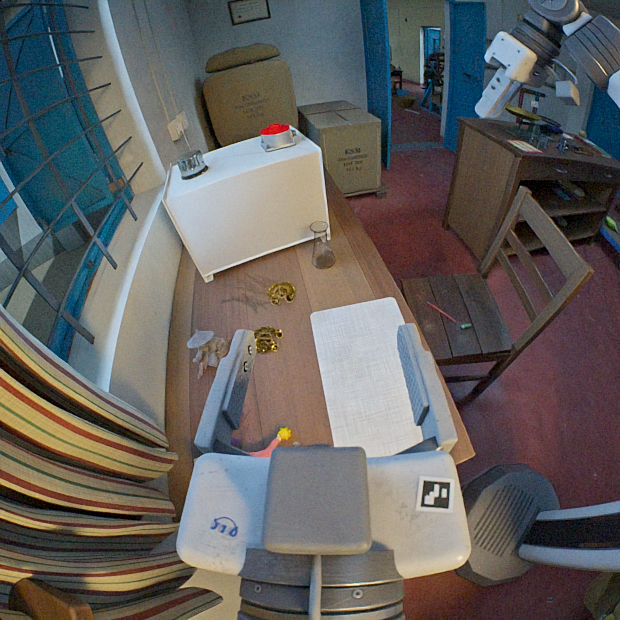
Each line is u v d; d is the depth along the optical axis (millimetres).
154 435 410
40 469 161
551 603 429
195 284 846
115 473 318
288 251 882
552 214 1391
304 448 85
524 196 784
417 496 84
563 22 88
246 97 1501
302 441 533
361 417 547
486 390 1247
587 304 1426
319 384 606
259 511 84
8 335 160
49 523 120
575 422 1011
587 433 950
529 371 1255
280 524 65
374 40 1760
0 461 108
